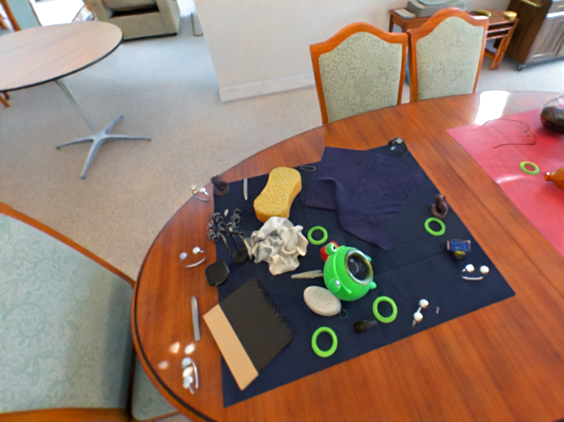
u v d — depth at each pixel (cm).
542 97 136.9
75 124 251.7
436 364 65.1
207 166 212.8
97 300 83.0
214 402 61.3
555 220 90.2
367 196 97.6
